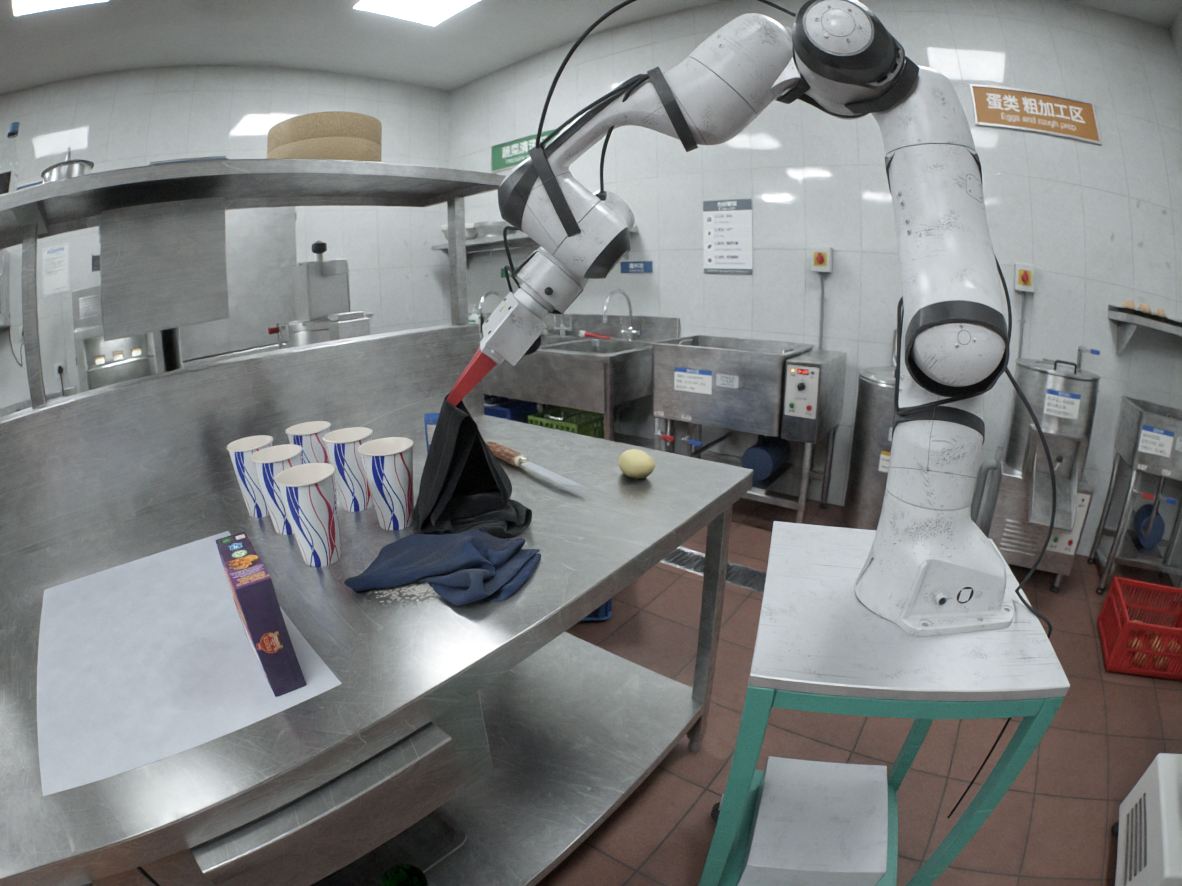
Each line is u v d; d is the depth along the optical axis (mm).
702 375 2504
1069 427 1547
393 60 3083
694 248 2963
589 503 919
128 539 719
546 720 1159
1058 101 1451
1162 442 1261
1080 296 1699
